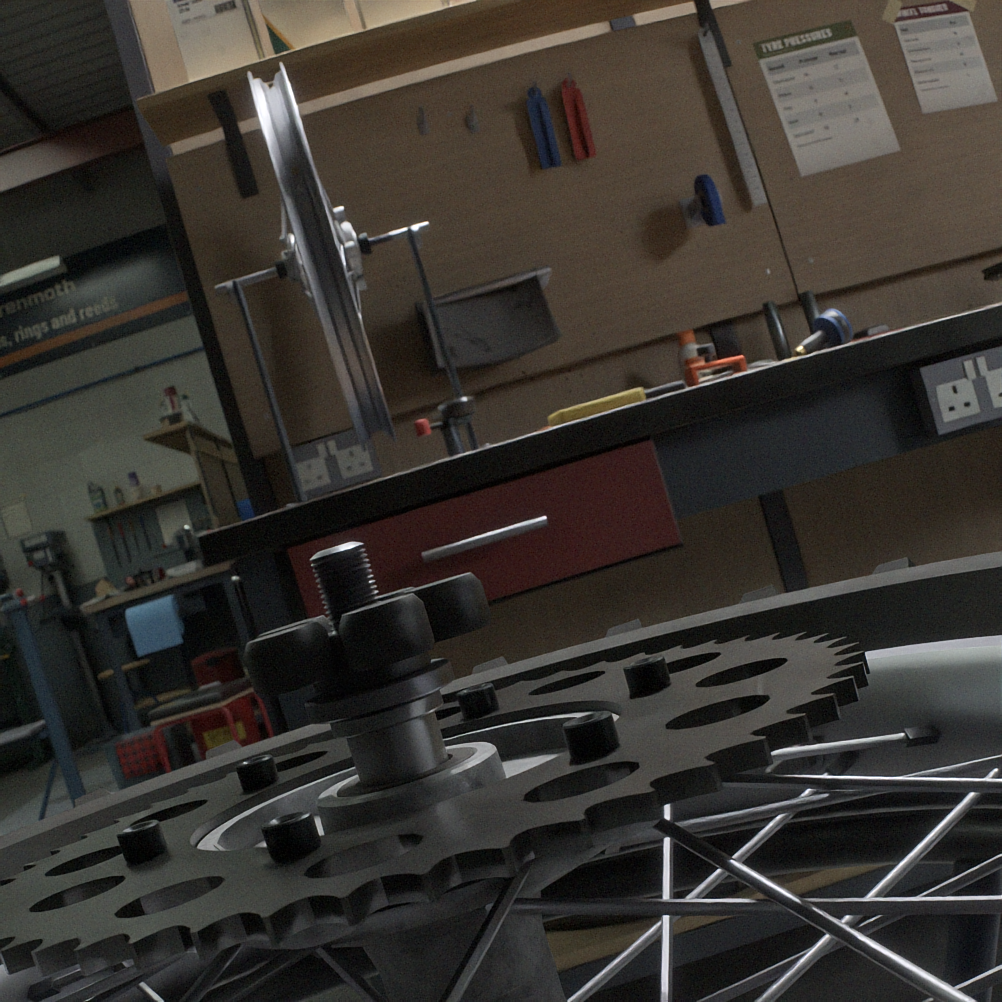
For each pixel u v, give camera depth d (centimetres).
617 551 174.5
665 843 55.1
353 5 232.9
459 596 39.2
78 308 996.2
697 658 46.0
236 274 233.1
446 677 39.6
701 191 226.3
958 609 54.7
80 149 841.0
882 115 234.1
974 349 178.2
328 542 173.1
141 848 38.7
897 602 57.3
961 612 54.5
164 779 65.1
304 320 234.3
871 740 51.2
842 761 55.2
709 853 34.9
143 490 1011.6
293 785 45.7
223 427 1009.5
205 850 37.4
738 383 171.2
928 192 235.9
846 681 34.3
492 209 233.7
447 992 31.0
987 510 245.7
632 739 35.1
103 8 707.6
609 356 240.7
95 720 1026.3
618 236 234.9
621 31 231.3
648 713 38.0
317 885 29.5
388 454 240.9
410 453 241.0
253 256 232.9
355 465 236.1
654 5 231.0
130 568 1013.2
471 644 244.6
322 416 236.0
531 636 244.8
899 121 234.5
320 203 172.3
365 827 34.2
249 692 588.4
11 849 59.5
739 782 41.5
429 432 188.4
